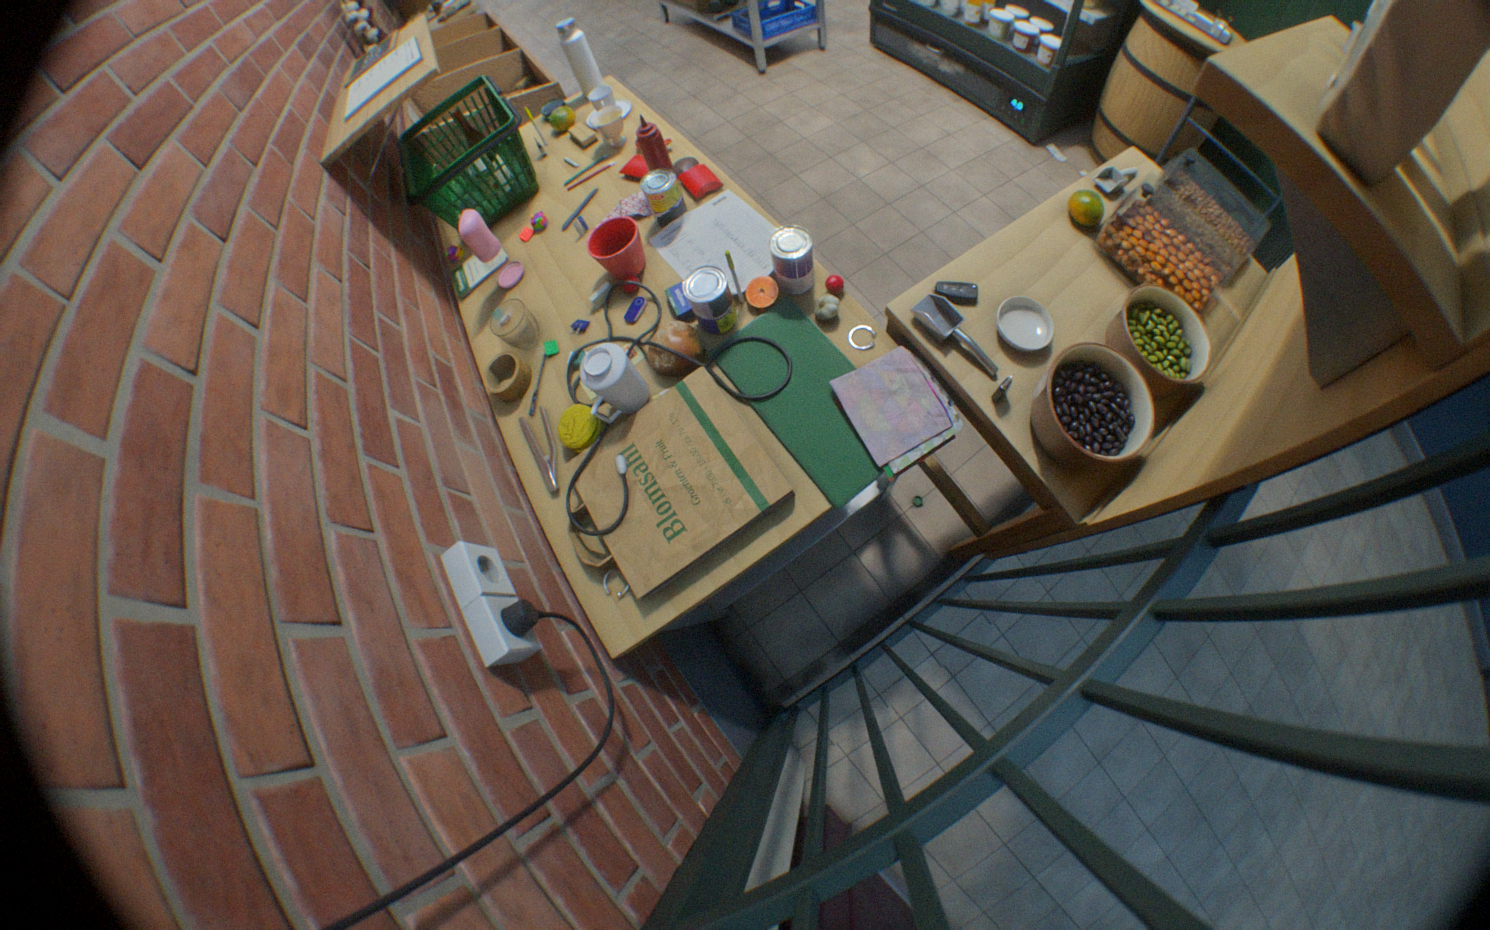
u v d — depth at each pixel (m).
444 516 0.532
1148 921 0.091
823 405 0.790
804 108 2.163
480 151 0.830
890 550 1.423
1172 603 0.315
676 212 0.928
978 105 2.102
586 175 1.064
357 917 0.101
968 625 1.321
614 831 0.404
